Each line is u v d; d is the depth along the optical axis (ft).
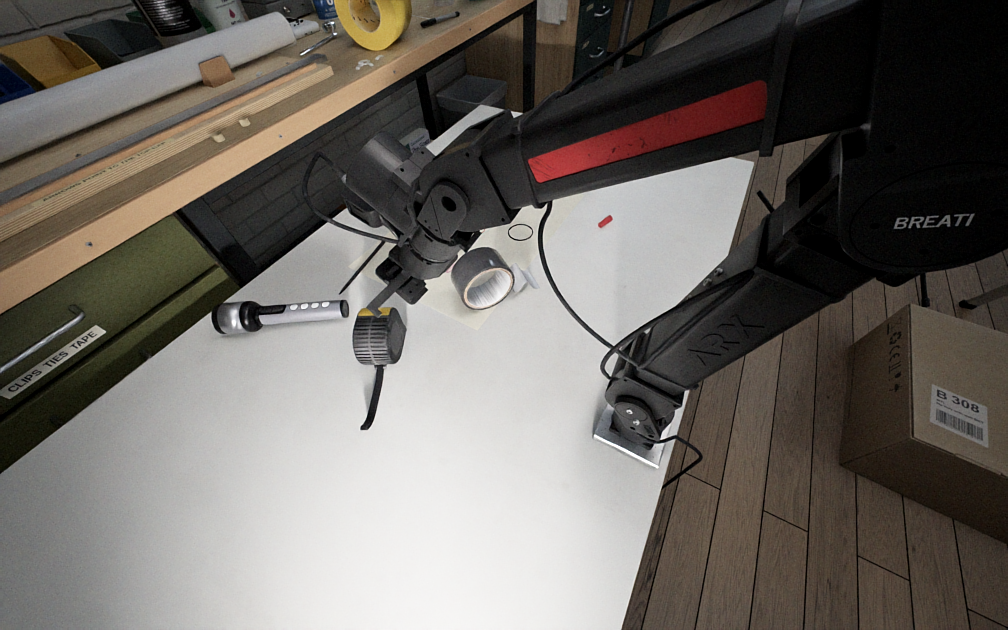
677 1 13.666
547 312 1.965
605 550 1.302
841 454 3.654
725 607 3.005
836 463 3.642
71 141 1.973
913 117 0.414
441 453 1.532
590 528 1.345
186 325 2.202
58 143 1.965
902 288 4.956
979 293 4.853
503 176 0.796
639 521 1.352
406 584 1.264
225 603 1.252
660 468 1.462
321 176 5.125
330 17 3.402
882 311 4.739
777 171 6.737
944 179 0.441
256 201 4.471
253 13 3.341
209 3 3.040
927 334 3.523
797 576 3.109
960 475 2.954
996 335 3.486
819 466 3.632
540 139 0.694
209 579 1.296
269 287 2.162
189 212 2.054
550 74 6.198
